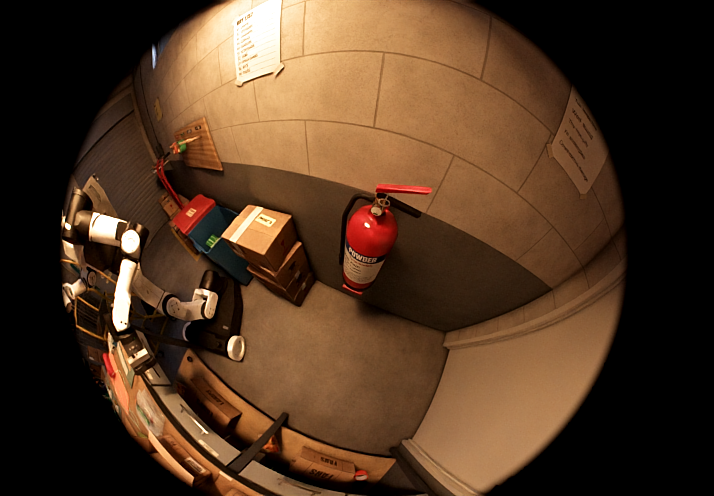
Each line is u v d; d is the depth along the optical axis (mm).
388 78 198
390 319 1202
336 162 436
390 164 374
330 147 402
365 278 568
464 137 229
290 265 852
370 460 406
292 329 1119
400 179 395
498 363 474
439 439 396
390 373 954
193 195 1307
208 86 257
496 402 300
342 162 429
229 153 565
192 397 423
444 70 132
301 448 458
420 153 314
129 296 177
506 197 261
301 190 591
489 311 632
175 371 660
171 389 237
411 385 887
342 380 923
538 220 226
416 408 762
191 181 1033
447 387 746
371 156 378
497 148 198
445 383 797
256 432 480
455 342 920
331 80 237
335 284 1236
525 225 266
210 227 1030
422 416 709
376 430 669
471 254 455
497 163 223
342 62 190
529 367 258
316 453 429
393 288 885
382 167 391
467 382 607
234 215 993
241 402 605
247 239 648
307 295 1285
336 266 976
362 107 278
